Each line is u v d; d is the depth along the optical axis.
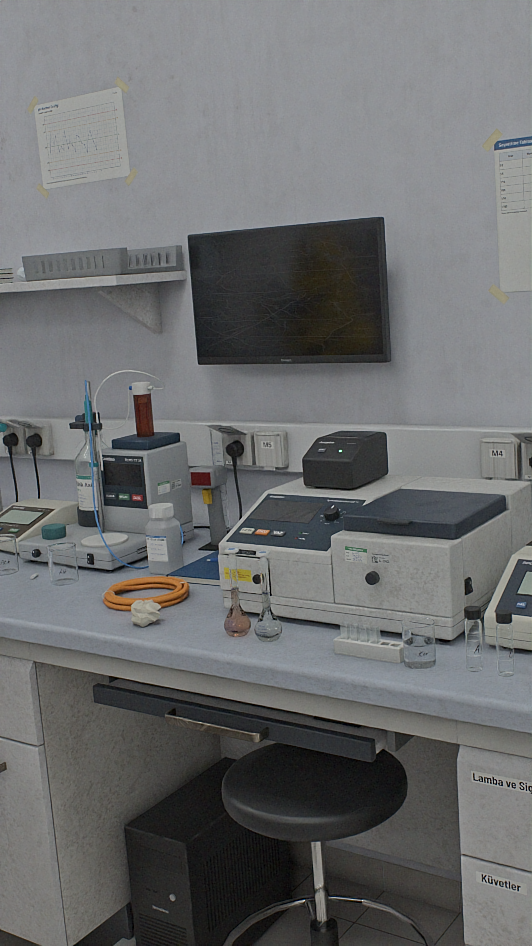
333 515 1.977
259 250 2.438
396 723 1.717
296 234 2.378
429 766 2.381
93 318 2.873
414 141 2.290
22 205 2.936
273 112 2.461
